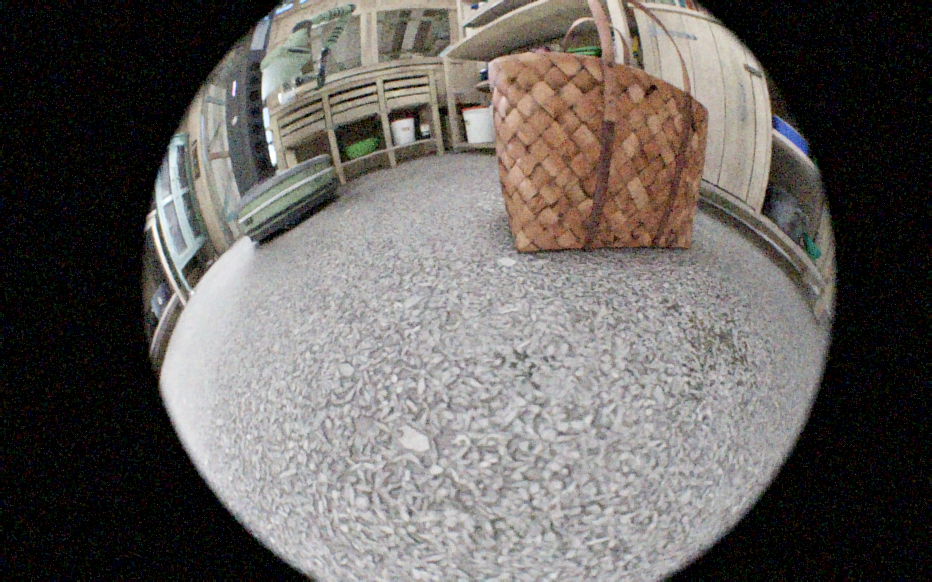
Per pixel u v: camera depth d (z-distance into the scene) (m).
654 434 0.122
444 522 0.089
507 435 0.150
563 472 0.118
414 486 0.114
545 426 0.152
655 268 0.296
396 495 0.104
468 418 0.164
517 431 0.152
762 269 0.251
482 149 1.652
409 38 1.231
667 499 0.065
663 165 0.224
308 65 0.831
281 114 0.680
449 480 0.120
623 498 0.085
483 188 0.655
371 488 0.105
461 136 2.041
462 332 0.239
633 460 0.110
